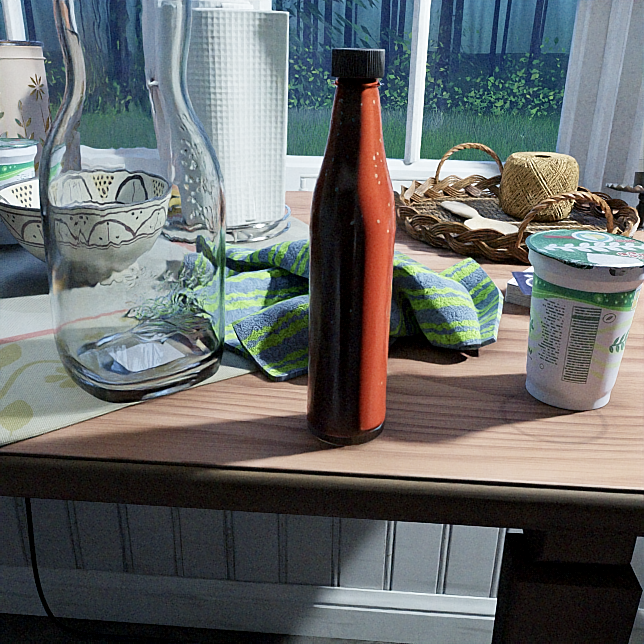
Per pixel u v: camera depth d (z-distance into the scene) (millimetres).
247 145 741
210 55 695
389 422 407
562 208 812
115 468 367
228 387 444
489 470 364
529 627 401
